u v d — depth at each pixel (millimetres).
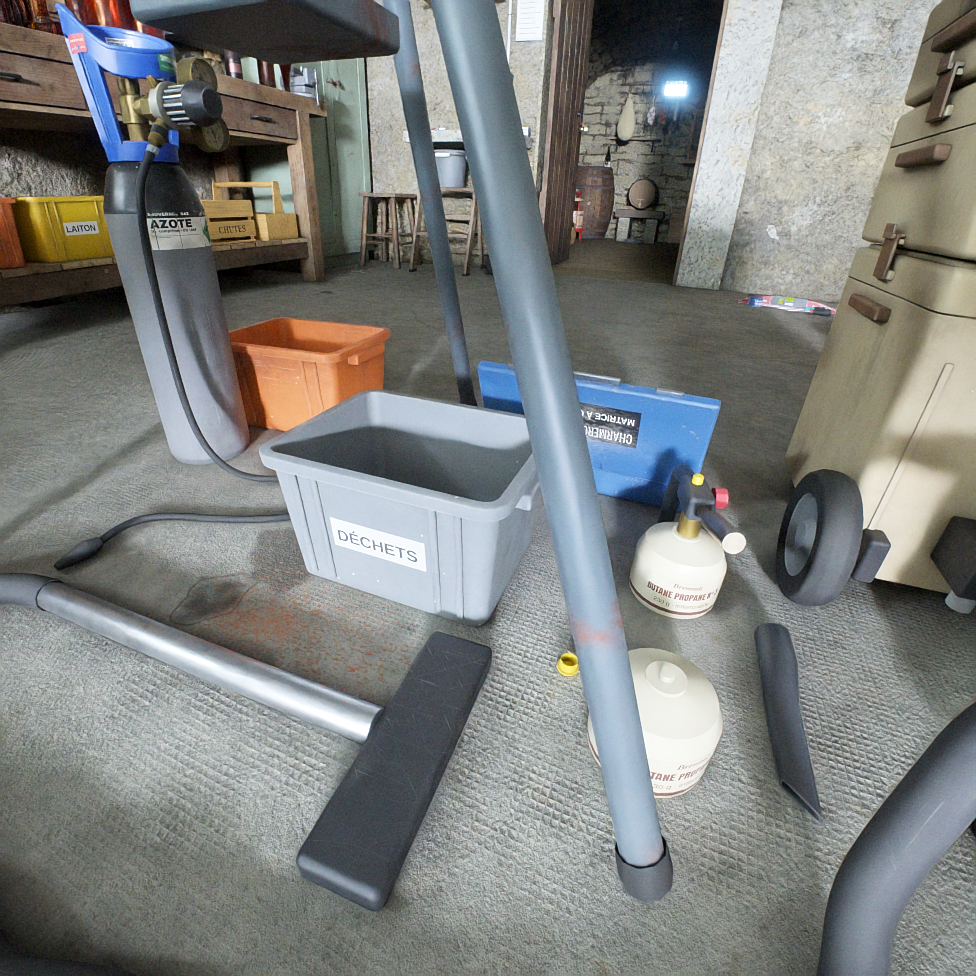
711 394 1317
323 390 928
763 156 2717
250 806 391
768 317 2349
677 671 414
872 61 2367
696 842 379
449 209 3433
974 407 487
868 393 588
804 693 504
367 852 341
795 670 497
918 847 276
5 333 1669
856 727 469
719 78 2592
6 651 509
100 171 2155
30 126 1702
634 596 626
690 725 384
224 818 382
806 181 2701
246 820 382
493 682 507
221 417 864
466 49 228
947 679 520
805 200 2744
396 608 594
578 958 315
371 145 3408
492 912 337
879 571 599
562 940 324
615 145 7010
